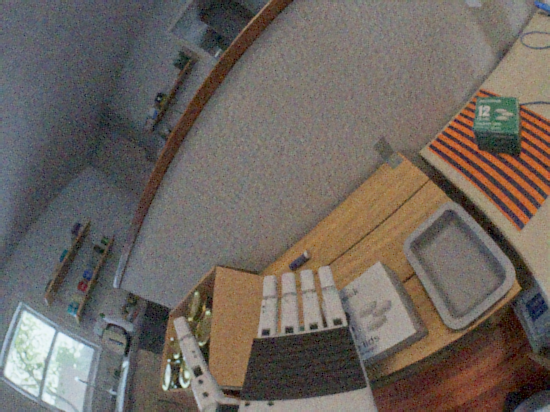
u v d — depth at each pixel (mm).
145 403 847
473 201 222
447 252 194
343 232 352
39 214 1378
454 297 165
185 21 2211
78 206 1868
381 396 683
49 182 1406
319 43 235
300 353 127
